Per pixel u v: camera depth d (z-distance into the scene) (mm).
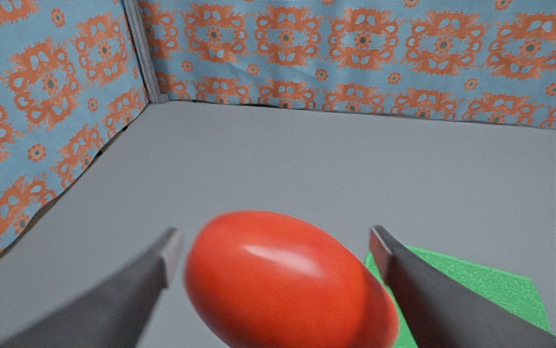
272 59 721
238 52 719
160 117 751
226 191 560
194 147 659
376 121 732
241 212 113
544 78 658
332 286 96
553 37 609
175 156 637
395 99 736
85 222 507
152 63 756
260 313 92
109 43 640
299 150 650
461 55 646
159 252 98
